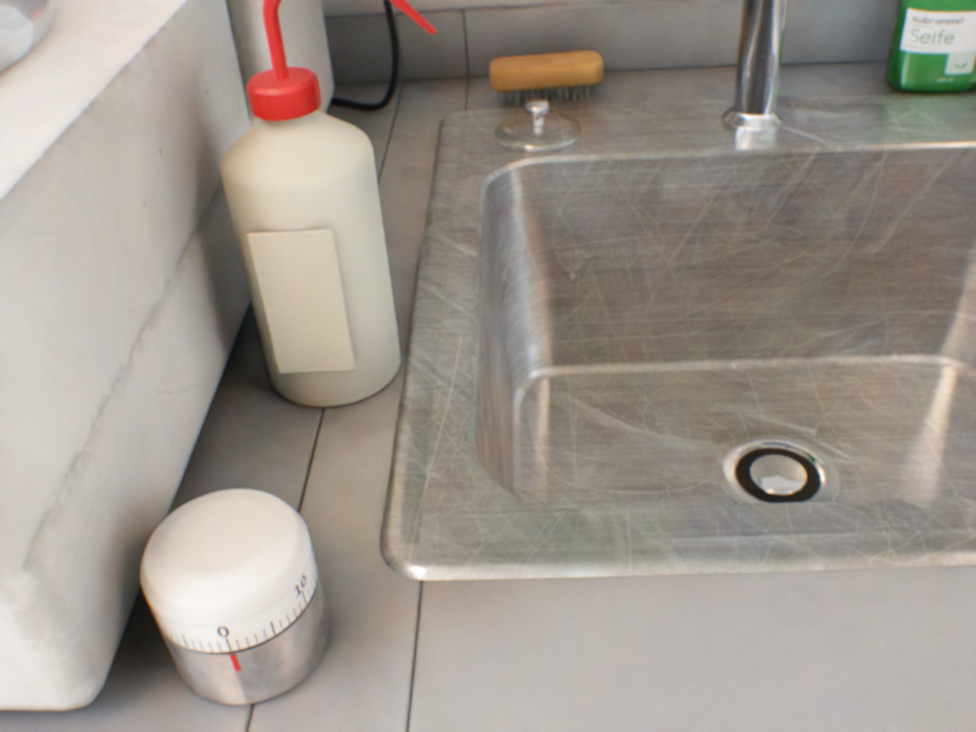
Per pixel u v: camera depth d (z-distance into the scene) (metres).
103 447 0.344
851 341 0.789
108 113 0.356
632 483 0.698
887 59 0.835
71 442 0.320
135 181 0.380
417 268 0.594
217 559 0.327
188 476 0.452
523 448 0.736
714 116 0.751
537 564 0.392
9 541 0.278
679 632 0.365
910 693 0.337
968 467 0.689
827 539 0.393
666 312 0.778
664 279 0.761
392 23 0.752
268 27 0.399
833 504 0.410
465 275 0.579
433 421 0.471
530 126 0.733
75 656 0.319
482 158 0.711
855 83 0.799
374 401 0.490
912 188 0.710
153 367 0.393
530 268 0.752
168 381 0.409
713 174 0.709
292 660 0.345
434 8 0.834
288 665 0.344
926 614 0.364
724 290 0.765
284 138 0.416
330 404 0.485
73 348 0.323
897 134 0.707
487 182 0.684
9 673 0.315
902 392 0.762
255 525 0.339
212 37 0.480
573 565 0.391
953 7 0.725
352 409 0.486
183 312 0.430
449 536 0.409
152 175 0.398
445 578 0.393
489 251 0.668
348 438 0.468
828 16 0.813
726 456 0.713
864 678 0.343
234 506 0.347
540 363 0.803
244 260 0.450
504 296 0.740
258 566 0.325
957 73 0.756
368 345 0.474
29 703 0.326
